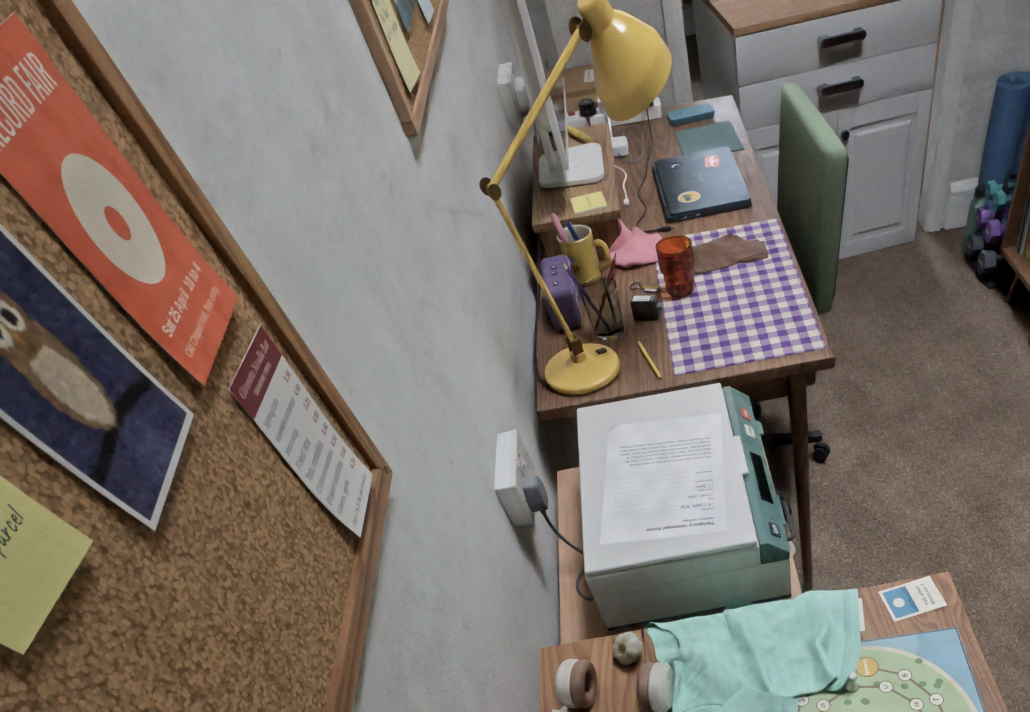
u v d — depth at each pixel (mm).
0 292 314
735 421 1190
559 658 1012
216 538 426
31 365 323
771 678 954
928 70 2415
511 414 1222
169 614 379
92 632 331
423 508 767
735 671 959
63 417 334
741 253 1514
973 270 2747
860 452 2247
